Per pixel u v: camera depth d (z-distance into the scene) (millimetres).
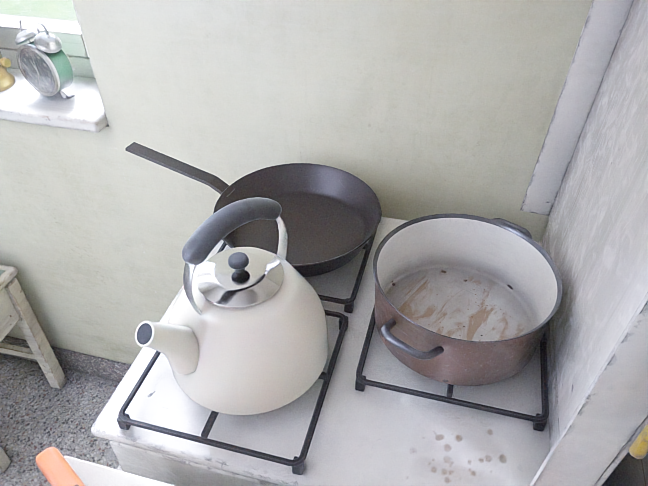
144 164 1140
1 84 1156
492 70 838
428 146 945
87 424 1617
